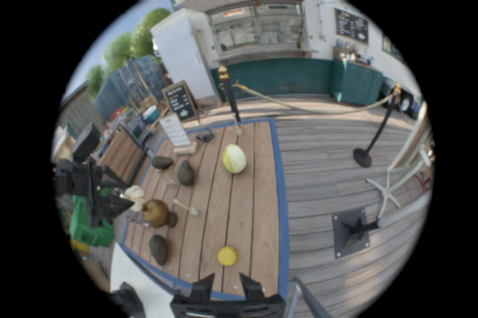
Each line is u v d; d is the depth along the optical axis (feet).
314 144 4.314
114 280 0.593
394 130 3.497
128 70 6.484
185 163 1.404
